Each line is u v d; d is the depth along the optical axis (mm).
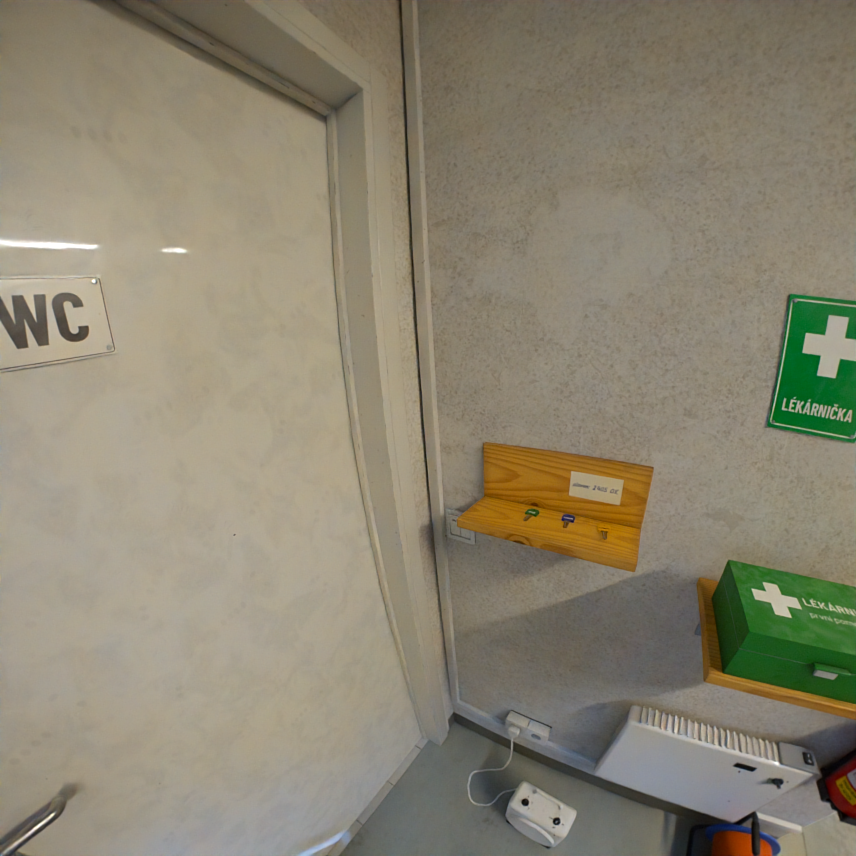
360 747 856
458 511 772
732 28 173
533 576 735
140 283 263
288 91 296
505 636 872
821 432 322
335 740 750
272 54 236
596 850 754
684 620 562
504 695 1003
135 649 329
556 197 396
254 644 518
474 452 691
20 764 190
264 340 440
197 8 157
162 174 234
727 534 462
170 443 352
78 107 145
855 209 199
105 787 272
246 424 451
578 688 802
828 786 399
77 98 141
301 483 570
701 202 297
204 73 214
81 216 187
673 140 275
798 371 316
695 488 471
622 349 455
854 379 272
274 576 546
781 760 446
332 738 739
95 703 275
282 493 537
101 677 285
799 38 148
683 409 438
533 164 384
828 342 278
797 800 513
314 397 554
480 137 397
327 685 704
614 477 533
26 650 209
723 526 462
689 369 409
